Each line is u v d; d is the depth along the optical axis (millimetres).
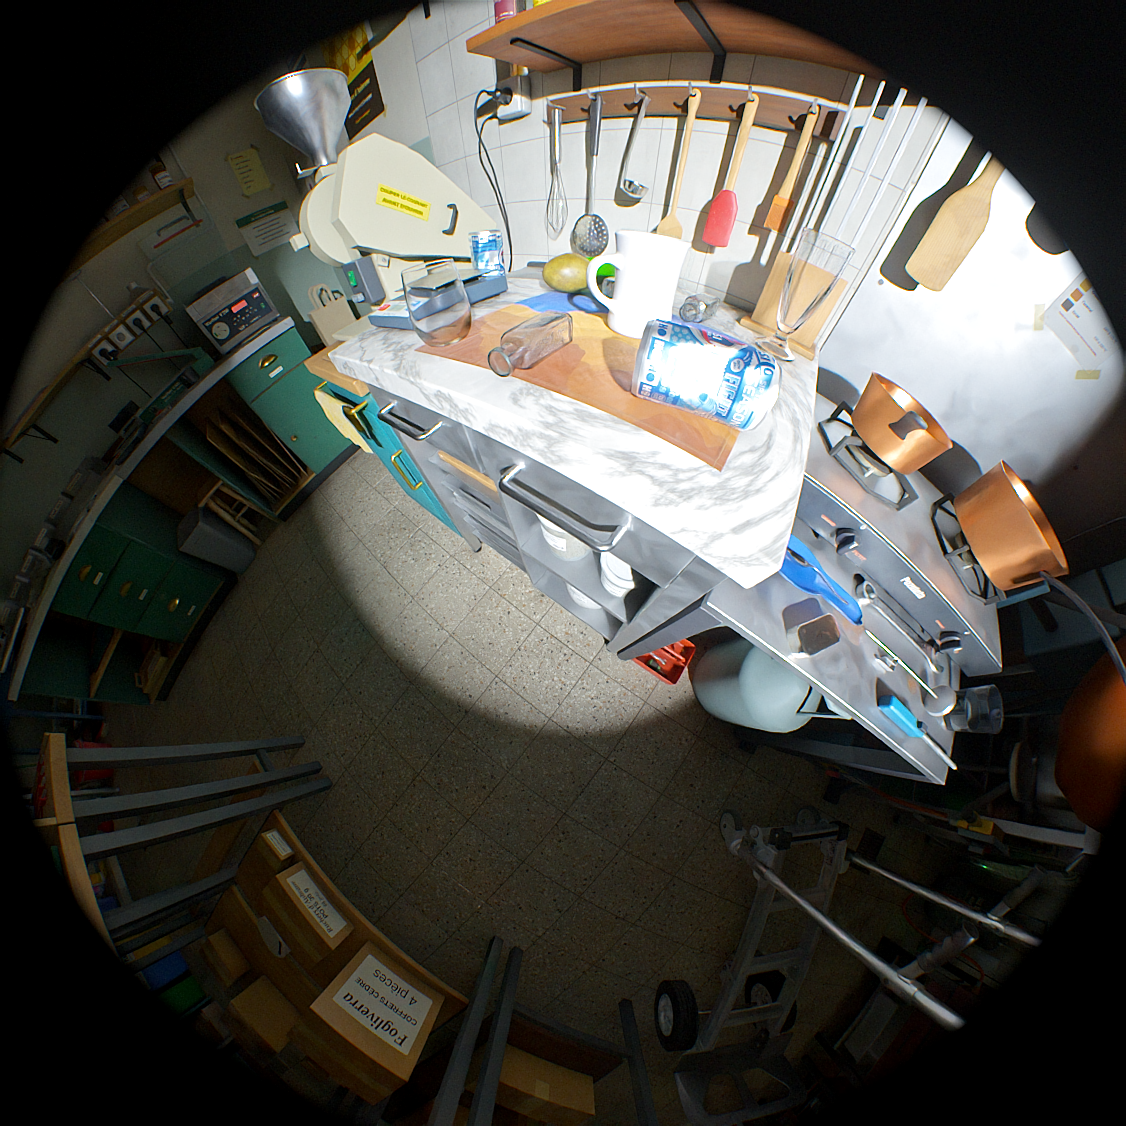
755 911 425
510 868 675
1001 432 178
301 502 1257
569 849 711
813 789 747
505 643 995
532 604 1055
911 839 556
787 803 737
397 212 242
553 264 306
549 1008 403
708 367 165
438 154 281
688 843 709
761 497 179
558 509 355
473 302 339
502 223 451
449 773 805
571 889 647
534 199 368
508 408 212
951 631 233
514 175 319
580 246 418
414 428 433
